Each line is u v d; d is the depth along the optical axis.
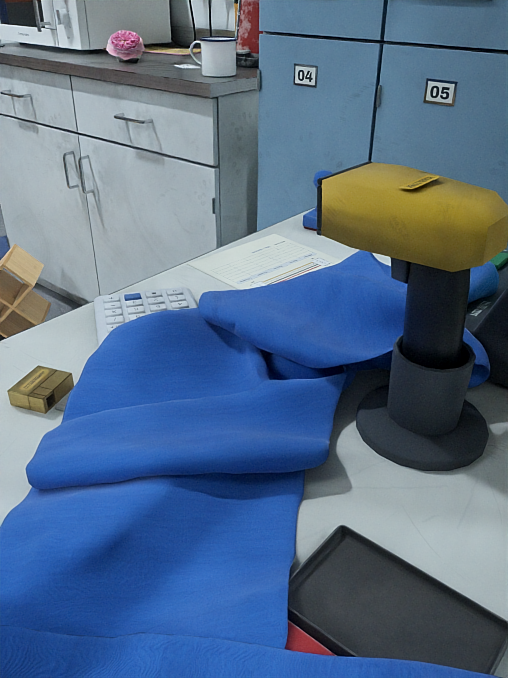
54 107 1.786
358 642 0.319
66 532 0.356
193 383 0.509
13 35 1.955
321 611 0.334
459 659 0.311
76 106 1.718
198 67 1.577
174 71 1.516
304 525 0.390
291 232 0.831
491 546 0.377
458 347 0.425
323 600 0.340
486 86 1.052
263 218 1.498
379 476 0.429
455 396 0.430
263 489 0.411
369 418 0.468
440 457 0.433
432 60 1.093
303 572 0.354
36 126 1.883
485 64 1.039
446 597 0.342
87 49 1.790
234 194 1.558
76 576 0.338
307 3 1.203
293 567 0.362
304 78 1.271
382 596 0.343
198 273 0.714
